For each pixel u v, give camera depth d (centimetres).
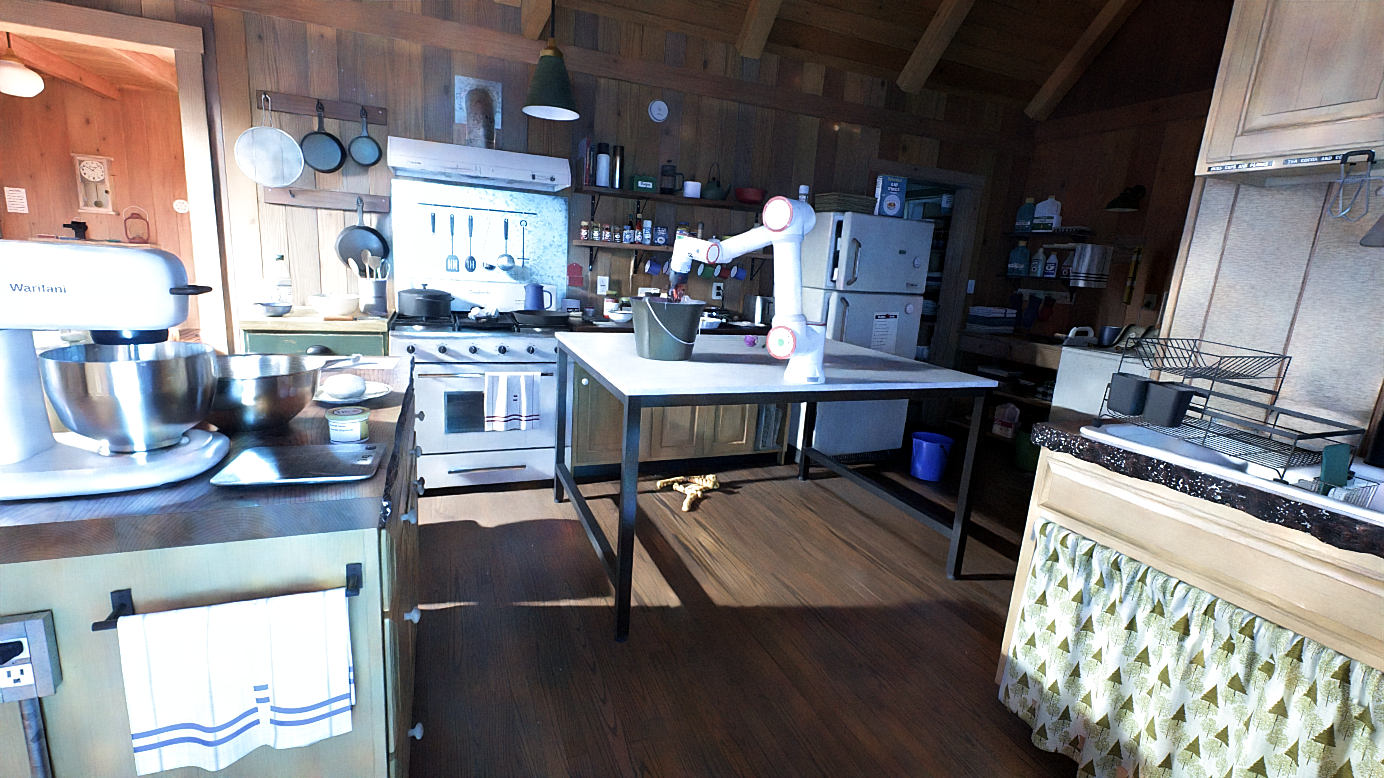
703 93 386.8
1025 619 170.5
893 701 187.8
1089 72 459.4
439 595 227.3
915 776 160.3
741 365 242.3
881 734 174.1
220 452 98.5
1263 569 121.0
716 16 372.5
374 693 100.1
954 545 263.1
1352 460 136.7
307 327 278.0
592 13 354.0
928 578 265.5
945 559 284.5
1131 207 416.9
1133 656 145.4
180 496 86.9
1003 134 487.5
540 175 320.0
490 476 322.8
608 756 159.9
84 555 79.1
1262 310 169.7
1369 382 150.4
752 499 340.5
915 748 169.8
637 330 242.1
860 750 167.7
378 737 102.0
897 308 386.8
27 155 543.9
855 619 230.5
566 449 335.9
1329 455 124.2
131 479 86.3
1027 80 469.6
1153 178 419.7
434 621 211.6
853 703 185.7
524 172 316.7
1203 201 182.4
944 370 265.8
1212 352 180.8
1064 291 480.5
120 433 87.4
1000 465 434.7
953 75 449.2
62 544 78.0
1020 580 174.0
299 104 308.5
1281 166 142.1
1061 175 481.2
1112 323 446.7
